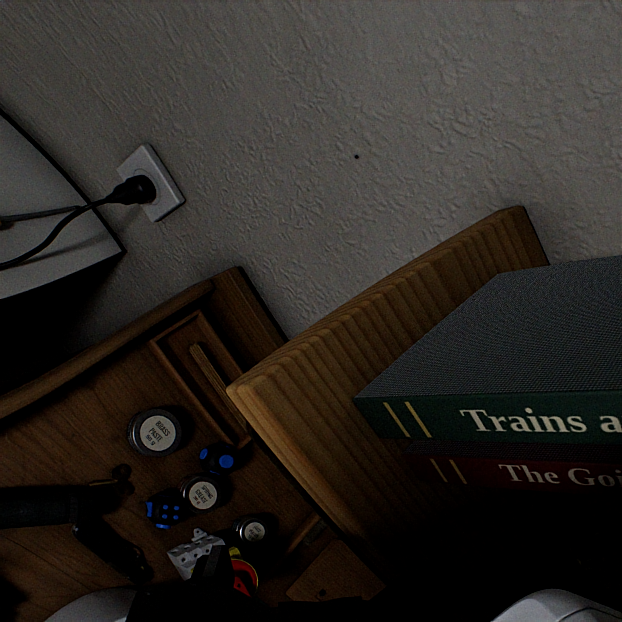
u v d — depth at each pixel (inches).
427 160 14.73
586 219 14.21
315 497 9.75
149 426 20.39
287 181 17.36
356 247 18.42
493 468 9.68
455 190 15.17
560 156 13.08
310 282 20.76
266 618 6.03
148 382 21.25
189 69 15.26
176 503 20.75
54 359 42.98
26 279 21.14
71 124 19.85
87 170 21.74
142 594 6.63
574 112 11.96
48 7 16.13
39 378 17.07
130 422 20.20
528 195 14.37
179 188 19.90
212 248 21.88
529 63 11.35
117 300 30.04
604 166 12.81
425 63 12.30
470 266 12.58
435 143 14.18
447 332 10.91
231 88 15.15
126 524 20.01
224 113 16.04
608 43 10.28
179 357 22.38
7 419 16.40
